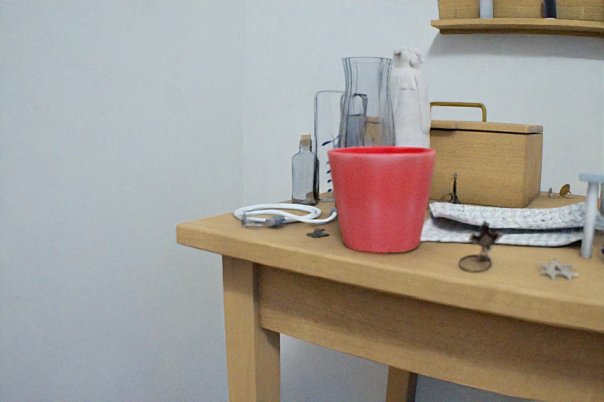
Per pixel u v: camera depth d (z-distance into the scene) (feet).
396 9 3.432
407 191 1.535
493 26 2.923
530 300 1.234
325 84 3.874
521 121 3.039
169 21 3.631
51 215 3.058
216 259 4.330
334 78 3.820
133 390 3.707
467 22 2.950
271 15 4.085
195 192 4.062
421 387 3.718
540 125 2.699
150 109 3.612
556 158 2.933
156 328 3.862
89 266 3.330
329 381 4.244
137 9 3.383
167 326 3.952
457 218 1.799
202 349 4.291
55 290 3.119
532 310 1.233
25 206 2.896
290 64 4.041
